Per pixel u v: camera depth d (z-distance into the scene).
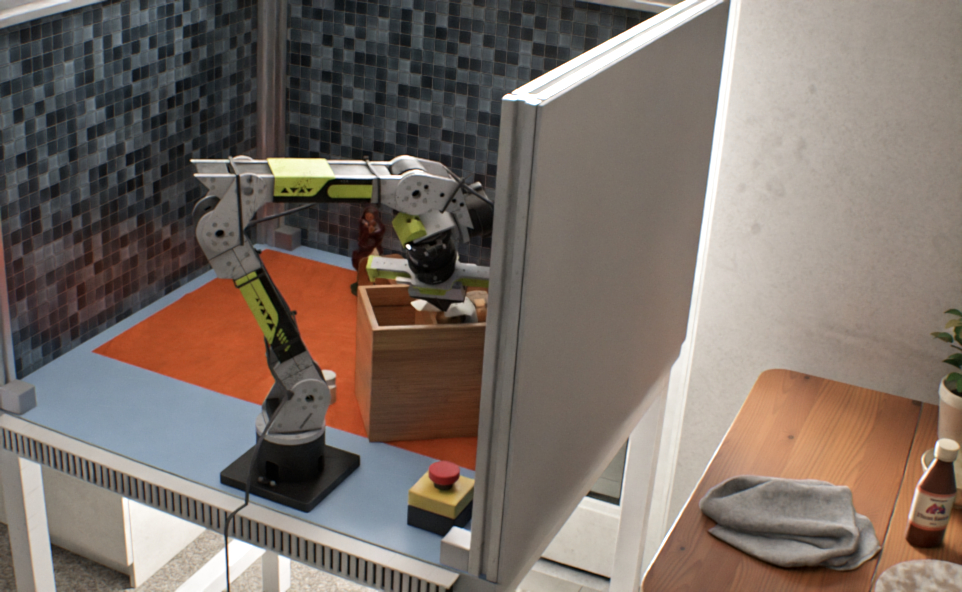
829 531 1.812
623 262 1.720
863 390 2.307
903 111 2.132
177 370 1.991
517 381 1.433
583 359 1.649
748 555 1.814
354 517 1.660
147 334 2.097
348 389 1.973
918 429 2.181
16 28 1.746
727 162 2.301
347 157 2.375
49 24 1.807
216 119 2.263
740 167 2.294
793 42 2.172
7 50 1.741
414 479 1.754
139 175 2.095
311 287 2.311
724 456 2.068
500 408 1.456
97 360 2.004
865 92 2.149
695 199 2.035
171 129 2.147
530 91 1.351
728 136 2.283
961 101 2.084
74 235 1.974
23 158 1.825
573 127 1.406
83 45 1.888
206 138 2.248
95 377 1.953
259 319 1.598
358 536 1.621
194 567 2.897
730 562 1.796
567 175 1.424
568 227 1.469
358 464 1.769
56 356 1.998
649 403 2.133
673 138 1.820
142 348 2.051
